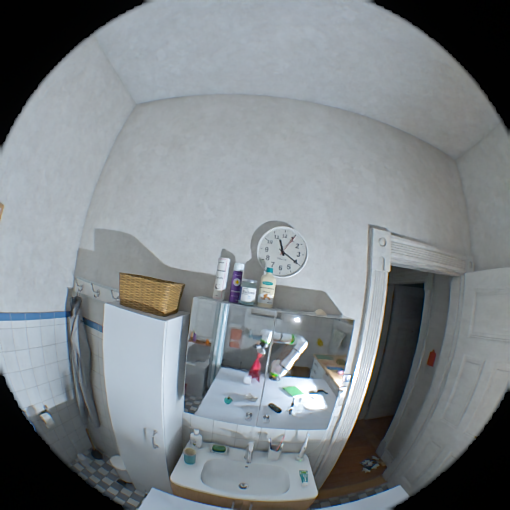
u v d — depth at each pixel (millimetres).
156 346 791
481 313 822
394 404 2395
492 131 549
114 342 792
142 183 1244
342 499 802
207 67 1047
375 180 1219
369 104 1158
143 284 872
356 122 1288
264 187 1218
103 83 845
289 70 1036
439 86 626
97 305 1142
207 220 1198
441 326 1413
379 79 879
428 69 545
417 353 1652
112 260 1179
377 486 844
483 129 644
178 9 432
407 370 2472
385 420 2257
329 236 1174
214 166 1244
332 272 1148
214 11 515
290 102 1315
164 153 1270
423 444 806
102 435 978
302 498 524
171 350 877
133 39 599
